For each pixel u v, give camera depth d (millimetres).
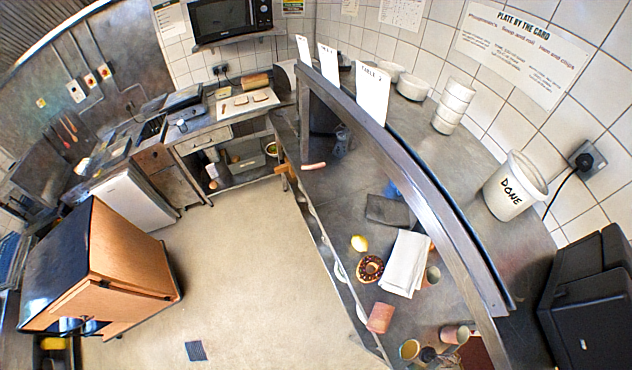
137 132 1101
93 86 676
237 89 1372
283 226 1655
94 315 464
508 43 245
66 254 390
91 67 596
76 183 846
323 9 1034
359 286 569
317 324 1182
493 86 370
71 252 405
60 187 759
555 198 255
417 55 615
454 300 504
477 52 361
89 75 598
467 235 165
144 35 713
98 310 477
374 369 940
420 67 635
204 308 1182
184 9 730
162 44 853
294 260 1482
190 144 1096
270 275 1400
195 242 1515
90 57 540
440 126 311
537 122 267
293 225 1664
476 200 226
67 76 485
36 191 488
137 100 1065
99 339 718
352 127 344
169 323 1044
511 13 181
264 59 1381
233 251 1498
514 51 241
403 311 507
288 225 1662
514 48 236
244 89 1316
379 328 429
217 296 1258
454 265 188
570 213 205
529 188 138
